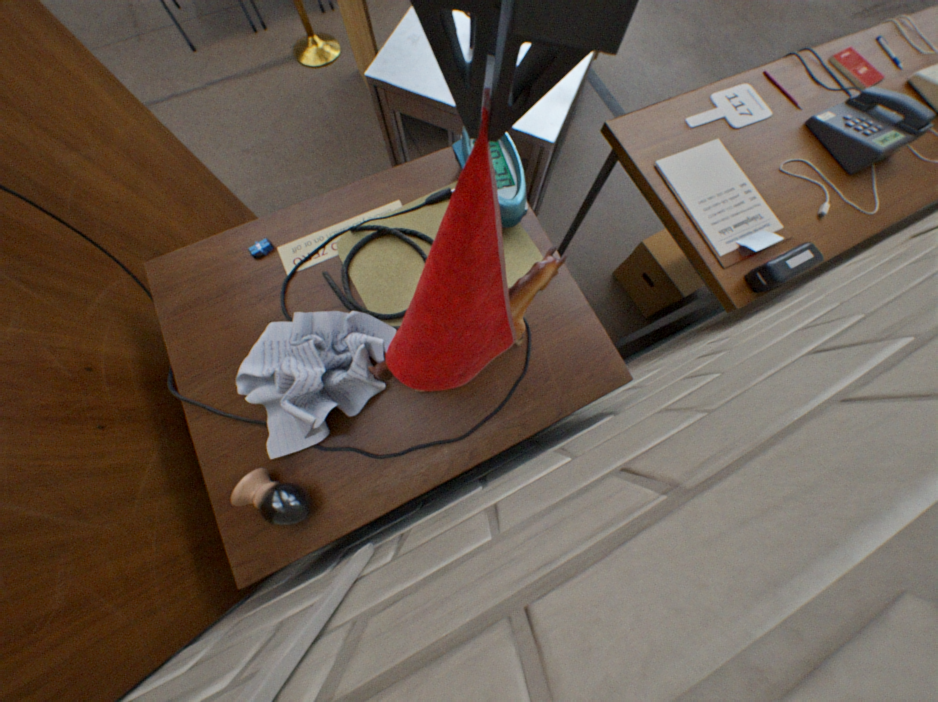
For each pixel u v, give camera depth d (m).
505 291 0.210
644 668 0.078
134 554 0.289
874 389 0.149
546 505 0.219
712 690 0.068
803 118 0.731
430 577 0.199
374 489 0.329
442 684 0.105
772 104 0.736
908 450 0.100
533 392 0.362
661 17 1.872
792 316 0.406
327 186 1.472
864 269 0.470
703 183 0.662
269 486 0.297
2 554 0.210
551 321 0.383
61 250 0.351
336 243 0.390
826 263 0.880
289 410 0.261
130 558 0.285
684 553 0.109
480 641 0.116
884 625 0.062
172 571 0.315
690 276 1.161
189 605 0.315
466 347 0.229
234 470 0.326
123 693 0.237
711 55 1.816
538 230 0.412
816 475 0.112
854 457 0.111
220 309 0.366
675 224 0.646
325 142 1.530
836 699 0.055
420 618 0.156
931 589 0.065
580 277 1.426
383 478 0.332
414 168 0.426
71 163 0.415
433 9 0.080
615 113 1.662
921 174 0.711
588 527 0.162
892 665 0.055
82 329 0.337
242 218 0.918
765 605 0.078
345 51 1.678
